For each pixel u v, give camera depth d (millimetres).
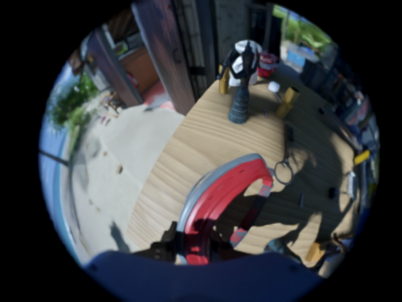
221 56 578
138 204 148
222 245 58
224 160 167
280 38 501
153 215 140
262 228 118
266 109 197
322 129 173
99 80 1050
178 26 235
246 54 77
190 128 199
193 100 841
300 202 123
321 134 167
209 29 294
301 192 129
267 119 194
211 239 65
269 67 218
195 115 212
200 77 722
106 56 407
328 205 101
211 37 352
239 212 134
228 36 483
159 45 396
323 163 139
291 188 136
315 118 189
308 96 233
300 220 109
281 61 2466
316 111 201
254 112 203
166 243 55
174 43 358
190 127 200
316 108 207
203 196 81
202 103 227
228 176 87
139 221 135
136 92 1318
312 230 92
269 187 122
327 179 124
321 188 121
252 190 144
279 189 139
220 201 81
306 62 1162
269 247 96
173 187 157
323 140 160
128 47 1403
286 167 151
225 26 357
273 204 131
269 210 128
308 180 134
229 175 88
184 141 189
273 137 176
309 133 172
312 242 79
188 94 805
